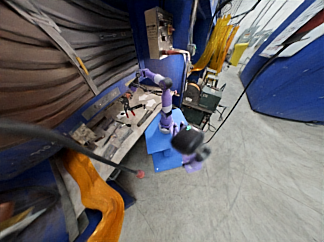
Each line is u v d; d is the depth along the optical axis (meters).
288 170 1.102
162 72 0.969
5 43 0.309
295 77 1.303
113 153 0.607
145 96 1.070
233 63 4.743
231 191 0.986
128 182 1.192
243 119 1.821
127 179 1.222
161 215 0.898
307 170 1.114
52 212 0.369
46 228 0.337
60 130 0.470
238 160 1.252
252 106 1.999
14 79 0.327
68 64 0.427
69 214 0.376
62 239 0.334
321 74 1.242
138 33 0.707
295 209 0.896
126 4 0.523
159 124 0.769
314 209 0.913
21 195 0.380
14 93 0.336
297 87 1.363
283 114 1.675
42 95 0.373
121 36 0.601
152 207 0.965
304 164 1.157
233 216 0.839
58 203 0.398
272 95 1.543
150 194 1.079
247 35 4.199
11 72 0.322
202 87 2.821
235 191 0.979
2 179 0.396
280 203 0.908
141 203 1.000
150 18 0.402
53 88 0.393
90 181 0.478
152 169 1.315
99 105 0.702
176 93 0.993
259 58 2.316
